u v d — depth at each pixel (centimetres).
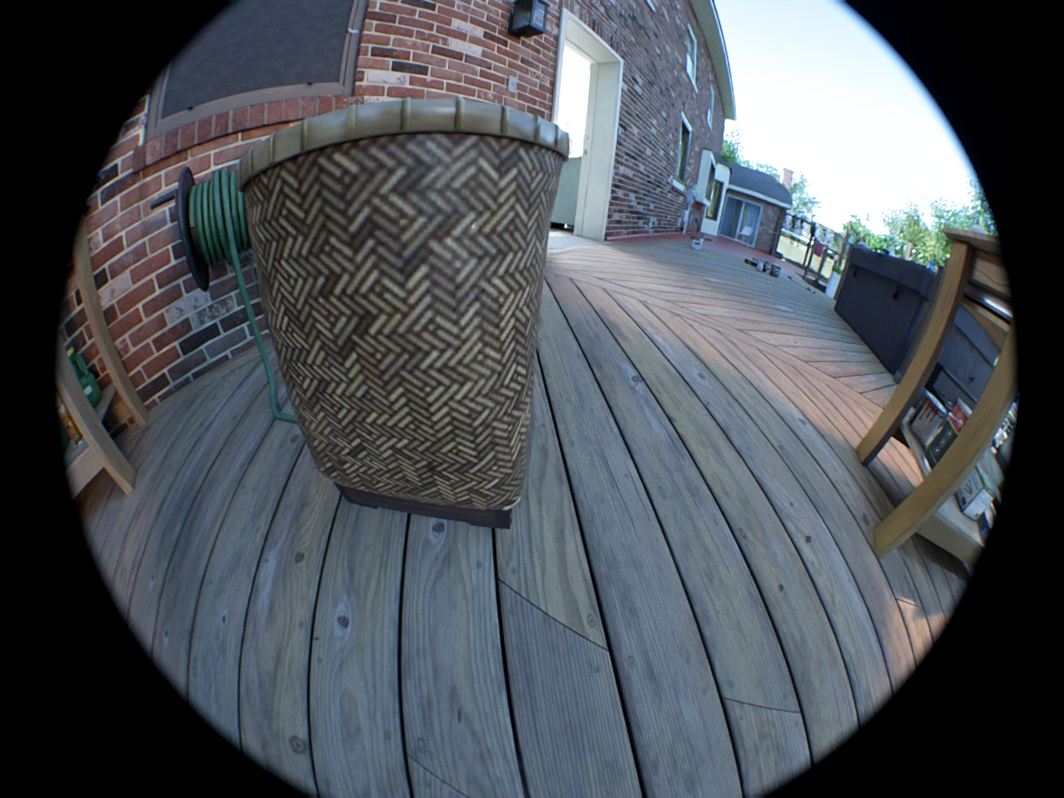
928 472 20.9
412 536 39.3
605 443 59.7
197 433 42.4
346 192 13.3
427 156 13.9
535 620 30.6
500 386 26.6
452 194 16.2
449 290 19.8
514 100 123.5
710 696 17.5
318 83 50.7
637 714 17.6
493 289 21.8
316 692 13.8
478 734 15.4
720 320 128.3
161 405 43.8
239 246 46.1
